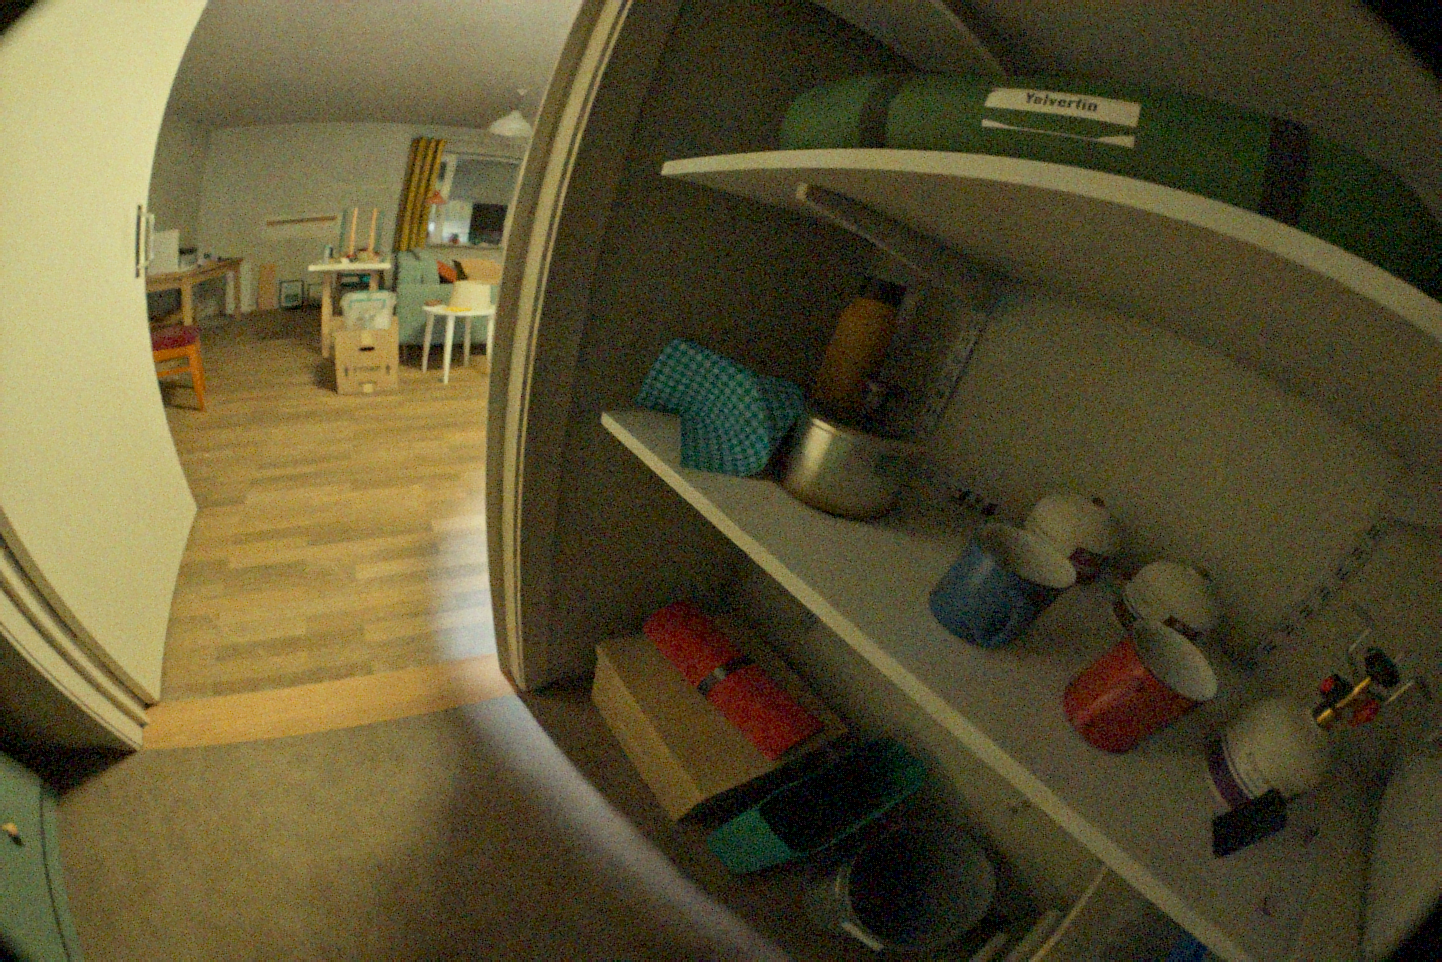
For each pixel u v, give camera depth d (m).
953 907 0.478
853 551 0.394
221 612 0.861
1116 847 0.147
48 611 0.334
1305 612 0.259
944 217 0.305
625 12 0.272
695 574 1.012
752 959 0.475
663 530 0.864
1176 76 0.167
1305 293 0.095
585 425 0.638
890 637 0.303
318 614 0.980
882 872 0.667
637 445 0.508
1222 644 0.349
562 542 0.755
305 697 0.764
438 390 2.427
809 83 0.424
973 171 0.183
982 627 0.296
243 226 3.057
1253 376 0.304
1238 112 0.082
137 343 0.698
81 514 0.471
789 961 0.472
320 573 1.102
